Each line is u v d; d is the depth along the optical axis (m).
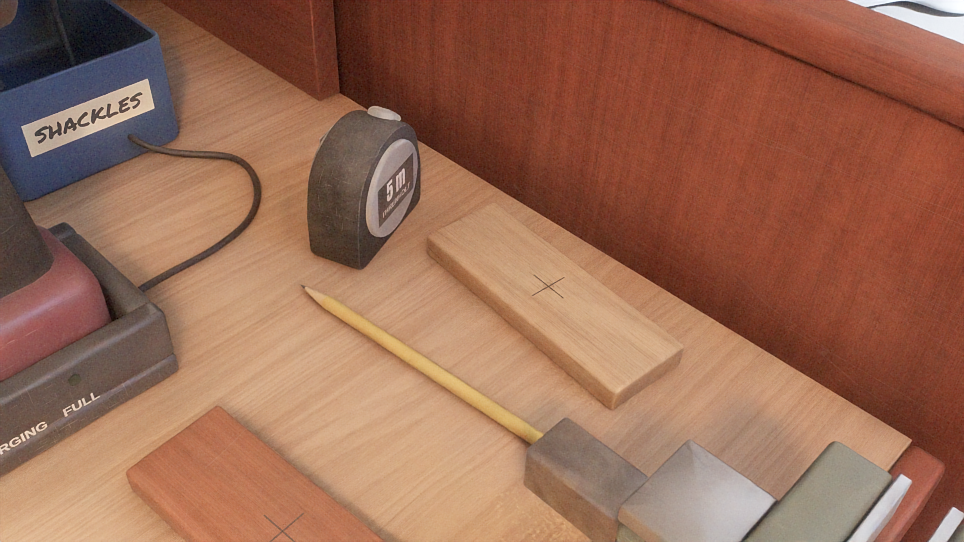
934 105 0.360
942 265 0.397
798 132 0.417
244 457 0.391
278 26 0.611
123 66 0.529
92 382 0.405
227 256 0.504
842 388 0.468
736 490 0.314
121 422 0.420
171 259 0.501
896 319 0.426
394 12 0.580
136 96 0.544
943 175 0.378
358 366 0.449
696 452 0.325
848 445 0.422
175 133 0.578
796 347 0.476
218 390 0.435
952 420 0.430
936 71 0.356
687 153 0.467
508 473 0.406
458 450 0.414
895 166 0.391
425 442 0.417
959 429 0.430
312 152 0.577
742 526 0.304
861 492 0.286
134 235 0.515
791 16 0.387
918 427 0.446
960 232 0.385
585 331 0.451
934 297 0.407
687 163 0.470
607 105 0.490
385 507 0.391
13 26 0.633
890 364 0.440
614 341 0.447
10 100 0.493
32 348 0.391
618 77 0.476
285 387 0.438
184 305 0.476
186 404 0.428
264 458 0.391
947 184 0.379
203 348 0.454
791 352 0.480
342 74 0.654
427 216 0.534
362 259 0.491
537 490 0.358
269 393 0.435
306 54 0.603
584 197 0.537
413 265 0.503
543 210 0.568
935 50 0.365
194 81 0.634
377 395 0.436
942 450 0.442
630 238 0.525
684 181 0.477
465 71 0.559
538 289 0.472
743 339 0.470
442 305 0.481
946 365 0.419
